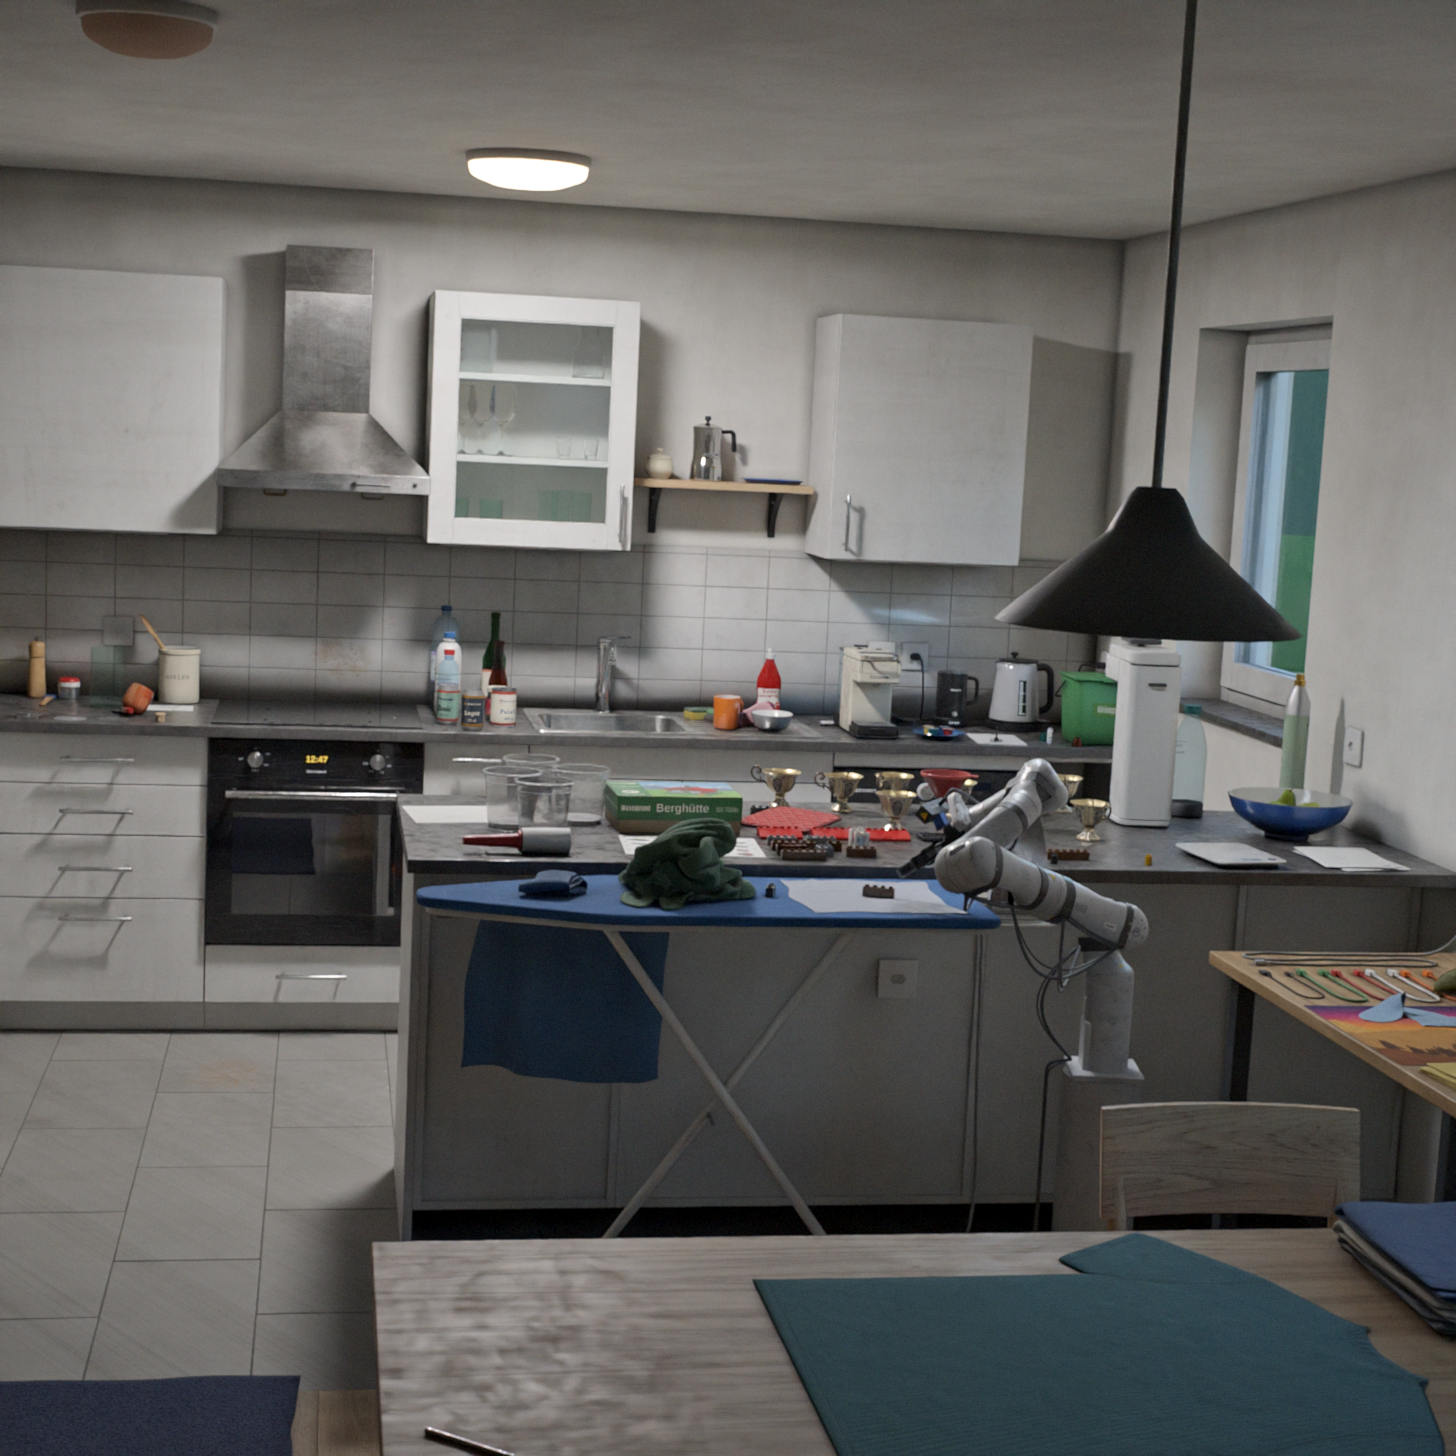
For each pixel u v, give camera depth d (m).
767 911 4.337
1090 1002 4.388
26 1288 4.584
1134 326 7.109
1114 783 5.455
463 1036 4.838
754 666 7.190
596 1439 2.338
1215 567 2.388
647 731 7.011
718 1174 4.977
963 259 7.140
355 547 6.927
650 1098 4.928
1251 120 4.508
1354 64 3.815
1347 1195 3.410
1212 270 6.490
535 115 4.953
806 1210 4.544
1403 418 5.313
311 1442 3.962
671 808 5.009
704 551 7.113
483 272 6.892
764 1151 4.512
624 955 4.409
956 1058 5.036
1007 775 6.770
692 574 7.116
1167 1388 2.525
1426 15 3.369
